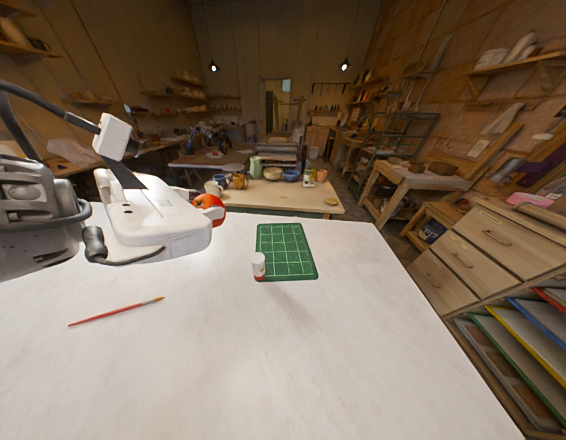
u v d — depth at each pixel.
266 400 0.265
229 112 5.008
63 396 0.267
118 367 0.298
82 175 1.671
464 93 1.584
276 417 0.251
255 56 4.088
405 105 2.180
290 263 0.499
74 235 0.126
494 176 1.094
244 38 3.898
